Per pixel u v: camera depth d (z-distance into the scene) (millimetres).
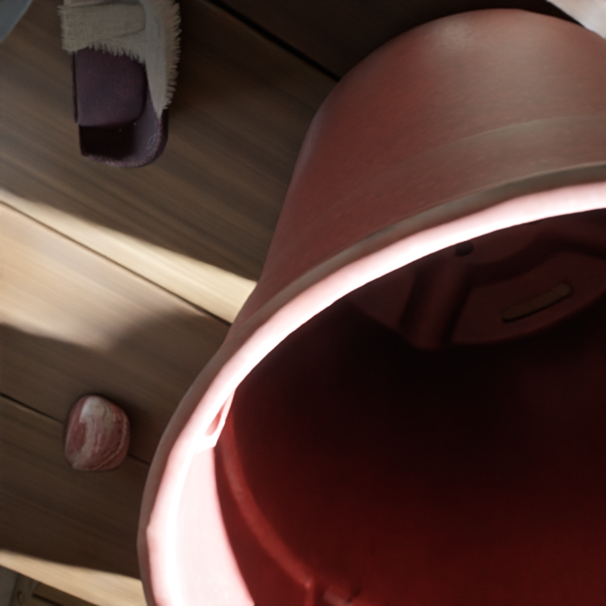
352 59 274
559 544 253
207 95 281
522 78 190
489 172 139
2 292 324
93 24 258
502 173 137
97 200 302
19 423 357
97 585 408
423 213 124
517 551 254
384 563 242
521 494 269
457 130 171
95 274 318
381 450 274
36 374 344
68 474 371
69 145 292
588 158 135
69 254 314
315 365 275
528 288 312
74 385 346
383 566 241
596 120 151
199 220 305
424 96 200
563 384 297
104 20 257
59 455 366
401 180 153
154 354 337
